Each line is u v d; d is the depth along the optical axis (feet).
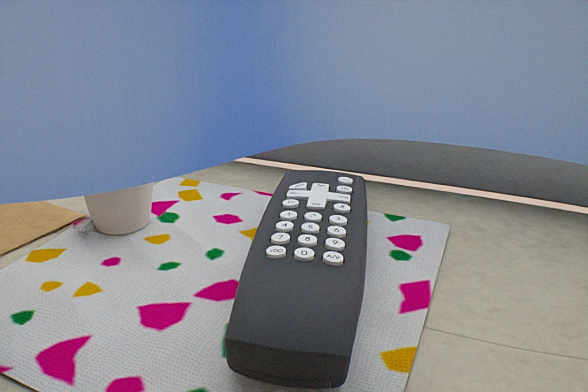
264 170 1.291
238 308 0.623
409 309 0.719
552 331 0.655
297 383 0.566
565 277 0.780
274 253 0.716
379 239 0.918
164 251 0.893
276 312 0.599
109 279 0.810
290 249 0.733
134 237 0.946
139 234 0.957
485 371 0.596
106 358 0.637
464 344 0.647
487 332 0.669
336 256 0.707
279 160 1.332
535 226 0.957
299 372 0.557
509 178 1.081
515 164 1.065
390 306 0.727
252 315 0.599
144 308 0.734
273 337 0.565
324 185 0.958
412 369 0.609
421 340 0.659
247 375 0.584
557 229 0.940
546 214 1.005
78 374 0.609
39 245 0.934
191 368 0.618
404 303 0.733
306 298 0.622
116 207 0.920
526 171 1.058
